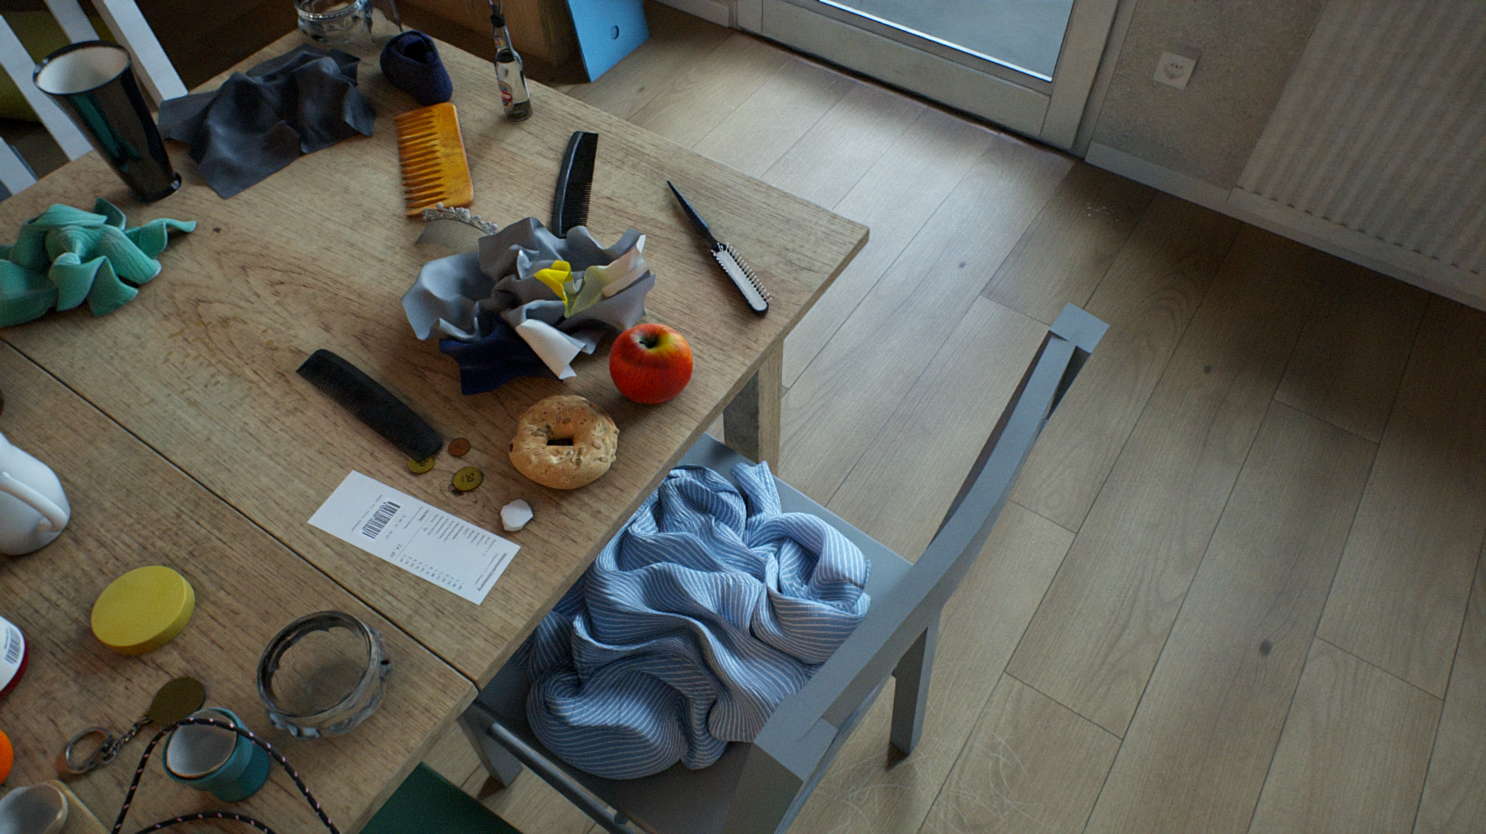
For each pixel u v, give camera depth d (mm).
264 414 874
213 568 780
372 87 1173
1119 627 1557
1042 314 1969
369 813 678
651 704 953
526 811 1387
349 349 921
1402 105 1681
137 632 731
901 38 2321
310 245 1007
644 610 945
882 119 2357
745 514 1105
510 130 1123
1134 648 1536
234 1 2678
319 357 909
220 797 668
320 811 648
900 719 1360
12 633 715
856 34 2366
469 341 885
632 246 932
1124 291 2008
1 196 1870
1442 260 1820
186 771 635
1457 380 1865
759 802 607
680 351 844
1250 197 1949
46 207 1042
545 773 1215
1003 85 2232
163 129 1103
